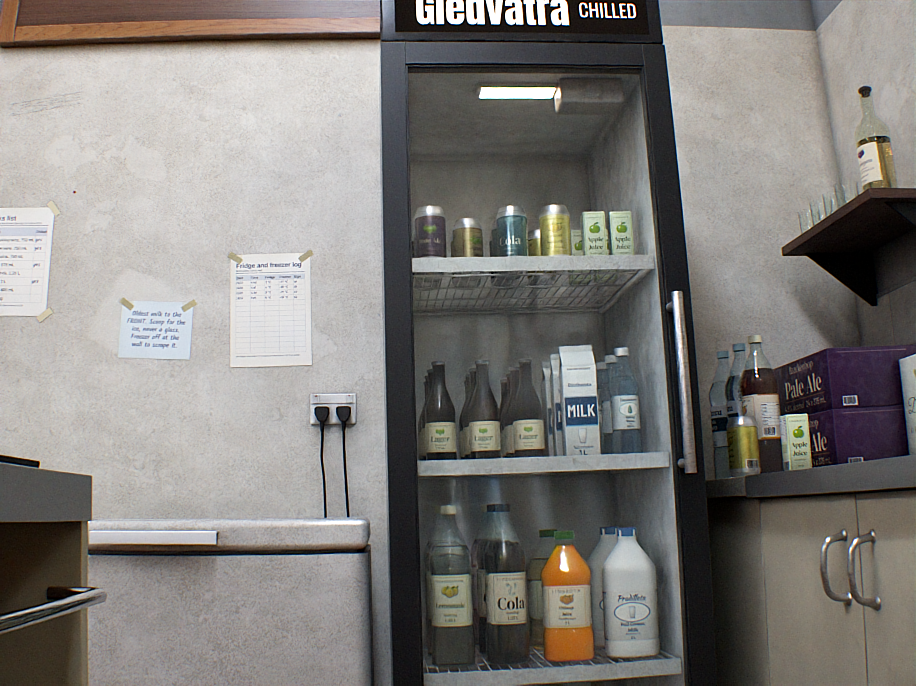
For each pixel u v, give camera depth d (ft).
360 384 8.073
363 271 8.309
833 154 8.874
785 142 8.868
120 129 8.479
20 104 8.478
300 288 8.233
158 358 8.008
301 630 5.707
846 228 7.426
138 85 8.592
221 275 8.220
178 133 8.504
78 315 8.053
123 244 8.229
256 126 8.566
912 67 7.425
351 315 8.210
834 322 8.472
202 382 7.989
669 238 6.249
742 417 6.657
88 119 8.484
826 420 6.773
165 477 7.780
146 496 7.731
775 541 5.645
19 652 2.669
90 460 7.769
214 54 8.710
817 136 8.907
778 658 5.534
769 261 8.571
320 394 8.004
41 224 8.217
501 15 6.573
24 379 7.890
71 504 2.652
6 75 8.538
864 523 4.544
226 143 8.510
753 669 5.923
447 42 6.485
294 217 8.385
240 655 5.645
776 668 5.557
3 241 8.158
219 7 8.750
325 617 5.736
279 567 5.790
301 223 8.376
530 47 6.516
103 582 5.692
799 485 5.134
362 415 8.012
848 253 8.172
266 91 8.653
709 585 5.726
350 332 8.174
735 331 8.392
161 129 8.503
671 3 9.144
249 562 5.785
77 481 2.719
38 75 8.557
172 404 7.928
